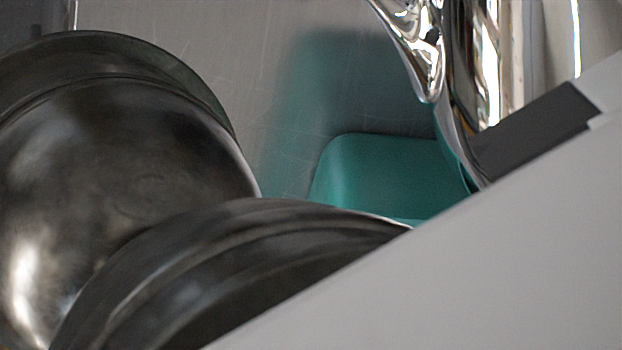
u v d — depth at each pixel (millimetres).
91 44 189
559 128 113
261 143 644
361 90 631
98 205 159
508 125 121
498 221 70
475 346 59
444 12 503
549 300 59
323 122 640
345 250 104
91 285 123
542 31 478
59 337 122
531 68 484
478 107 504
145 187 160
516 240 66
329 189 621
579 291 58
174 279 112
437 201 615
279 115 635
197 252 113
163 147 164
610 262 59
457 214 74
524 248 65
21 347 167
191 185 162
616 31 472
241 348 74
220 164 167
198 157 165
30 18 1638
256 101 628
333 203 612
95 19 590
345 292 73
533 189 71
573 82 122
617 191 65
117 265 122
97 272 126
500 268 64
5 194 165
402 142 642
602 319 55
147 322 109
